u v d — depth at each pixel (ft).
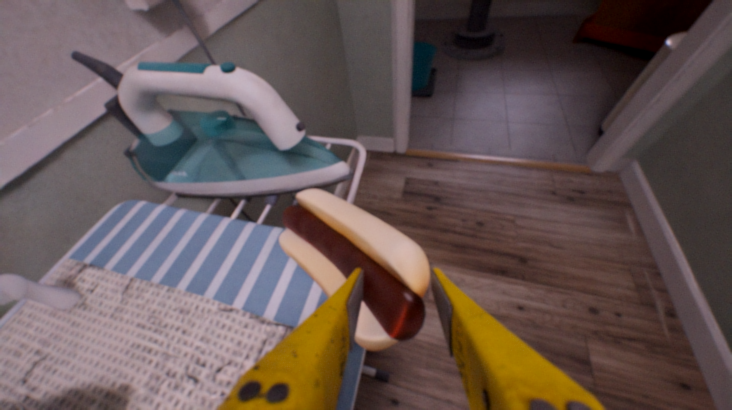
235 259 0.853
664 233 3.236
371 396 2.820
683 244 3.030
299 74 2.683
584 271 3.328
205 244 0.905
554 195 4.064
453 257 3.656
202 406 0.616
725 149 2.744
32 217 0.994
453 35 7.573
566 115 5.136
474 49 6.910
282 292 0.765
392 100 4.227
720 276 2.617
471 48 6.917
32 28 0.927
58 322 0.790
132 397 0.646
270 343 0.680
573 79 5.821
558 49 6.672
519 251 3.591
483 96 5.851
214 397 0.624
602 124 4.685
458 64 6.834
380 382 2.886
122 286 0.838
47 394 0.674
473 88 6.088
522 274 3.400
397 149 5.016
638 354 2.756
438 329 3.133
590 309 3.063
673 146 3.342
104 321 0.774
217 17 1.625
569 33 7.104
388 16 3.265
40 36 0.948
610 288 3.172
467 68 6.658
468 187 4.364
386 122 4.622
